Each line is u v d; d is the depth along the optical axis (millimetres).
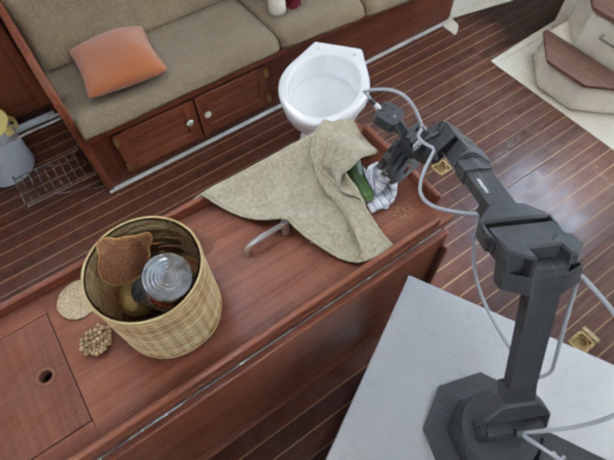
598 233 1907
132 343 865
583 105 2226
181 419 910
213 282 906
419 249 1065
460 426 775
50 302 995
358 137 1209
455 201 2002
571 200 1994
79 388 901
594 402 859
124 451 858
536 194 2013
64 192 1948
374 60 2483
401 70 2438
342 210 1063
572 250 561
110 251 843
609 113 2252
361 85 1818
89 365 924
